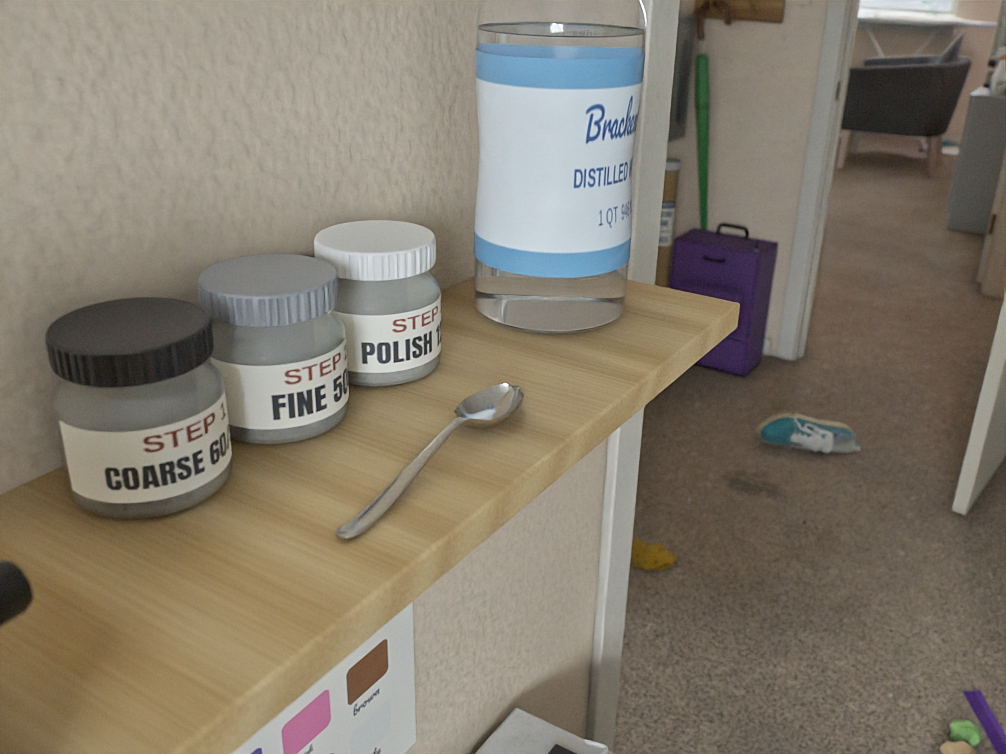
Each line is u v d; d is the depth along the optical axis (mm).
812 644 2018
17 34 358
